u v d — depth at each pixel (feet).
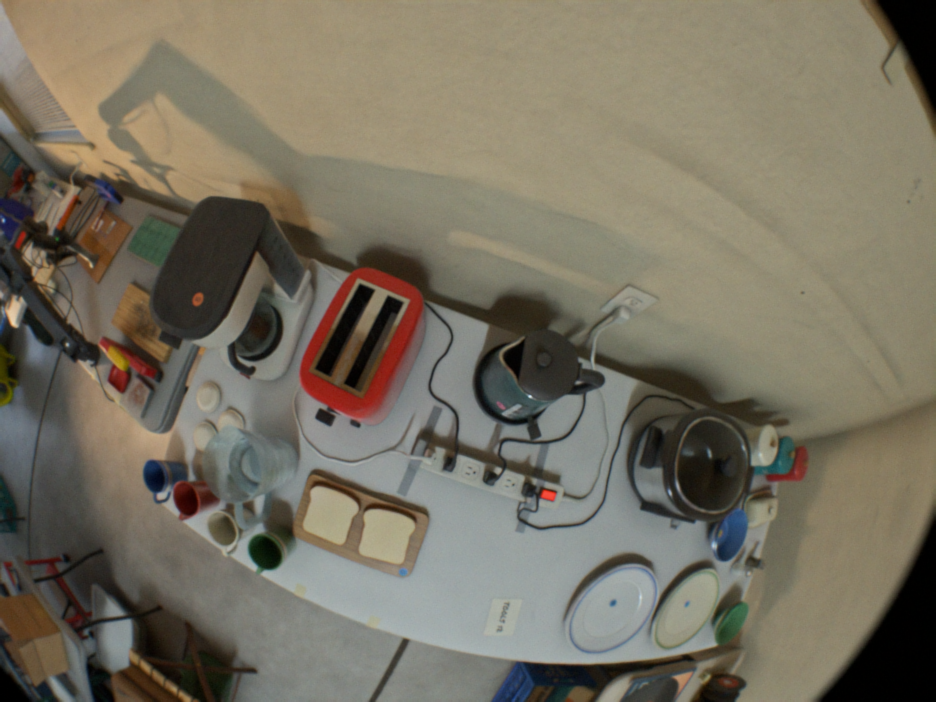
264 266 1.761
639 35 0.620
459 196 1.663
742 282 1.219
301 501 2.018
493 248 1.968
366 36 0.966
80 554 3.169
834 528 1.122
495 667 3.218
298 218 2.523
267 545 1.893
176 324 1.428
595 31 0.681
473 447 2.234
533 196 1.459
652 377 2.683
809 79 0.331
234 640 3.169
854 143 0.319
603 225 1.421
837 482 1.416
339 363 1.788
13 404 4.035
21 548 2.548
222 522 1.864
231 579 3.613
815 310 0.989
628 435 2.246
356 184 1.872
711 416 1.754
